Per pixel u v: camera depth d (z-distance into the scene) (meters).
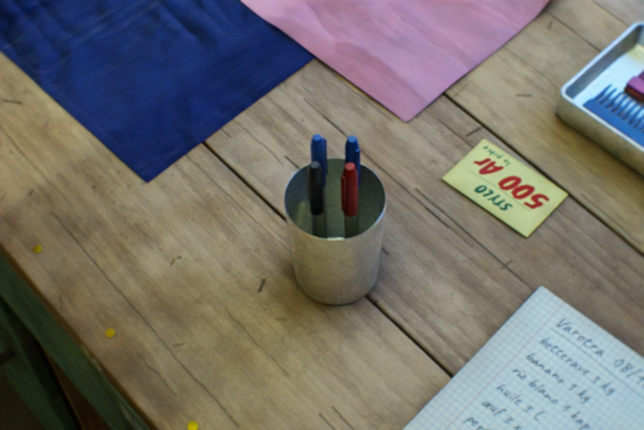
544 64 0.983
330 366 0.821
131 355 0.831
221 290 0.861
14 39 1.019
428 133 0.942
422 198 0.905
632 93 0.952
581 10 1.020
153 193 0.915
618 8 1.021
